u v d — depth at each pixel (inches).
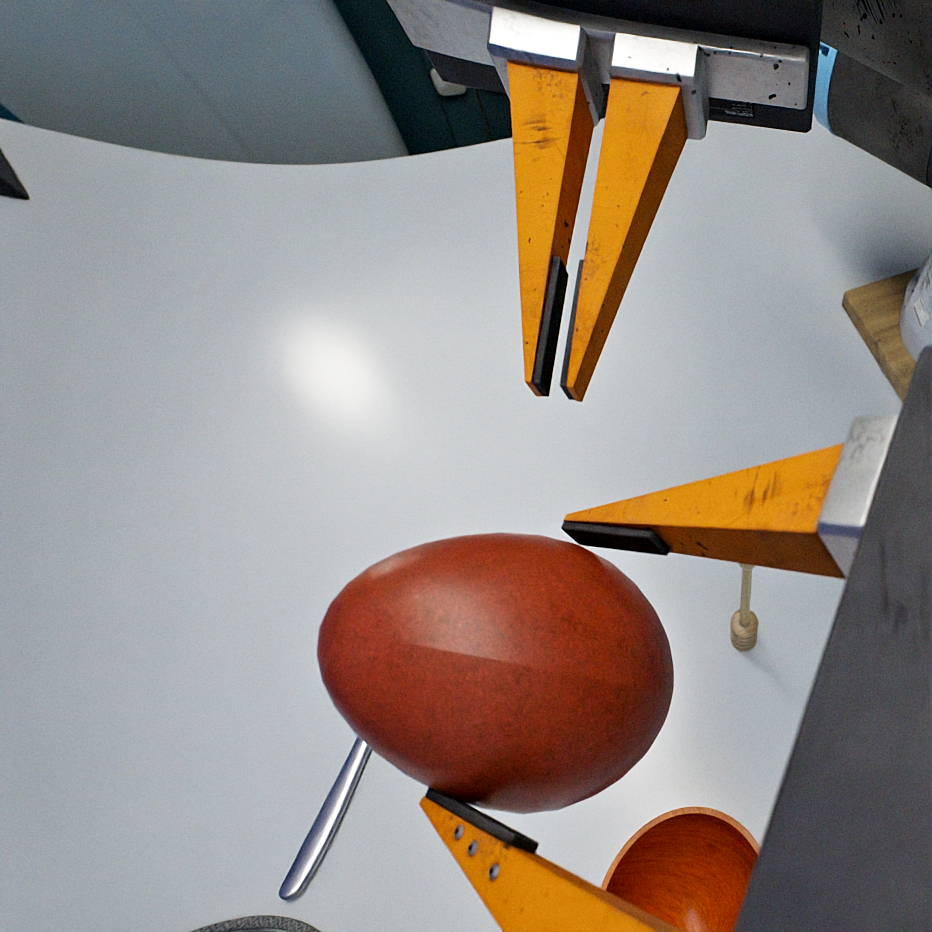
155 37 26.22
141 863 14.99
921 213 27.93
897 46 10.56
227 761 15.87
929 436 3.88
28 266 21.23
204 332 21.13
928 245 27.07
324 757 16.11
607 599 5.71
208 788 15.61
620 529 5.96
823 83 19.15
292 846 15.23
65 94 26.19
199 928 14.40
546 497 19.97
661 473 20.82
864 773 3.08
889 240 26.93
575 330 6.41
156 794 15.52
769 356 23.47
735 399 22.45
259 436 19.77
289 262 22.82
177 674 16.64
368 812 15.70
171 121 27.11
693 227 25.93
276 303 22.00
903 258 26.55
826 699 3.36
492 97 51.49
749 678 18.22
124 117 26.73
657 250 25.14
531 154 6.60
